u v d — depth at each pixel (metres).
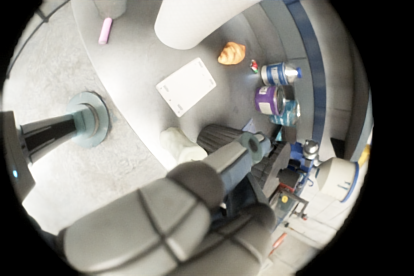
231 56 0.266
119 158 1.019
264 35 0.313
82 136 0.728
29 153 0.133
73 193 0.762
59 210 0.579
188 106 0.258
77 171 0.808
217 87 0.295
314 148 0.132
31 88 0.382
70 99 0.726
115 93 0.202
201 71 0.257
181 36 0.183
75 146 0.796
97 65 0.174
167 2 0.115
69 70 0.663
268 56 0.368
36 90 0.444
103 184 0.955
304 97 0.326
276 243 0.781
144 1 0.176
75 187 0.784
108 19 0.144
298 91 0.343
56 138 0.396
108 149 0.963
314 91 0.263
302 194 0.521
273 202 0.442
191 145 0.166
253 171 0.132
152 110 0.238
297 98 0.365
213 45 0.274
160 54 0.225
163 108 0.247
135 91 0.218
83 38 0.141
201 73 0.257
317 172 0.128
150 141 0.245
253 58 0.347
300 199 0.317
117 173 1.020
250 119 0.365
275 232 1.250
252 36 0.339
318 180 0.116
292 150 0.196
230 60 0.274
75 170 0.796
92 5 0.117
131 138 1.052
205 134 0.265
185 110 0.257
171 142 0.203
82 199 0.820
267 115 0.421
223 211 0.069
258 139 0.057
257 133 0.068
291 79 0.268
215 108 0.300
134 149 1.075
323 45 0.123
